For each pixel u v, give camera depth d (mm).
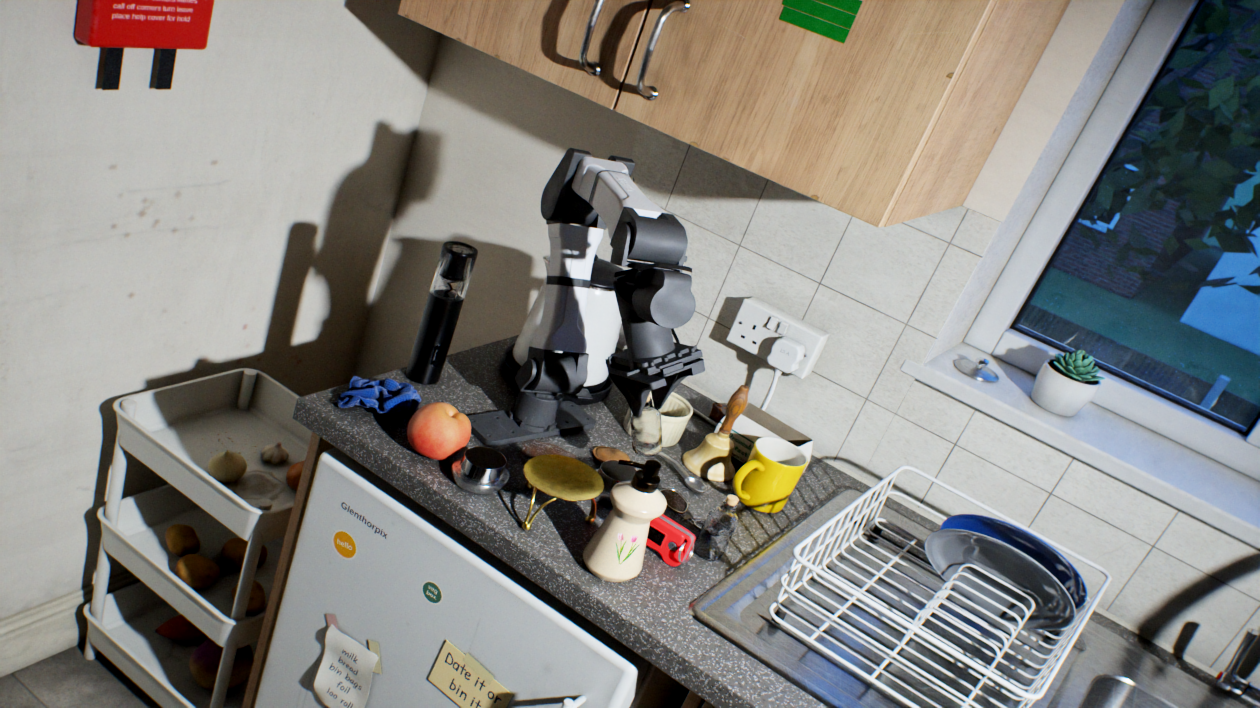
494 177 2041
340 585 1576
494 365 1768
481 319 2142
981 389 1646
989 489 1662
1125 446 1604
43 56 1466
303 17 1766
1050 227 1700
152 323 1864
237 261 1938
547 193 1545
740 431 1689
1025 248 1727
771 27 1354
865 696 1295
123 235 1722
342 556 1558
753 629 1348
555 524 1420
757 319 1765
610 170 1457
